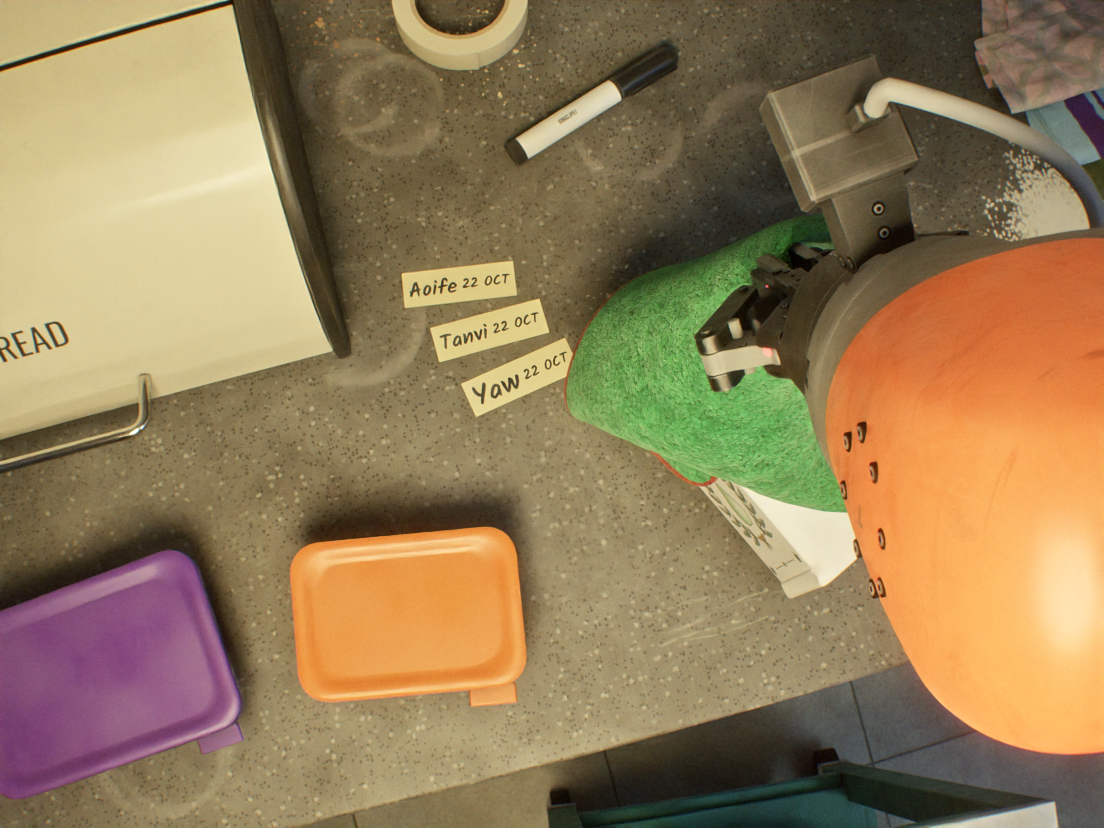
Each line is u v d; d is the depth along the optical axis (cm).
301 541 89.5
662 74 94.9
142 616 82.3
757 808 153.0
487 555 82.3
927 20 97.5
